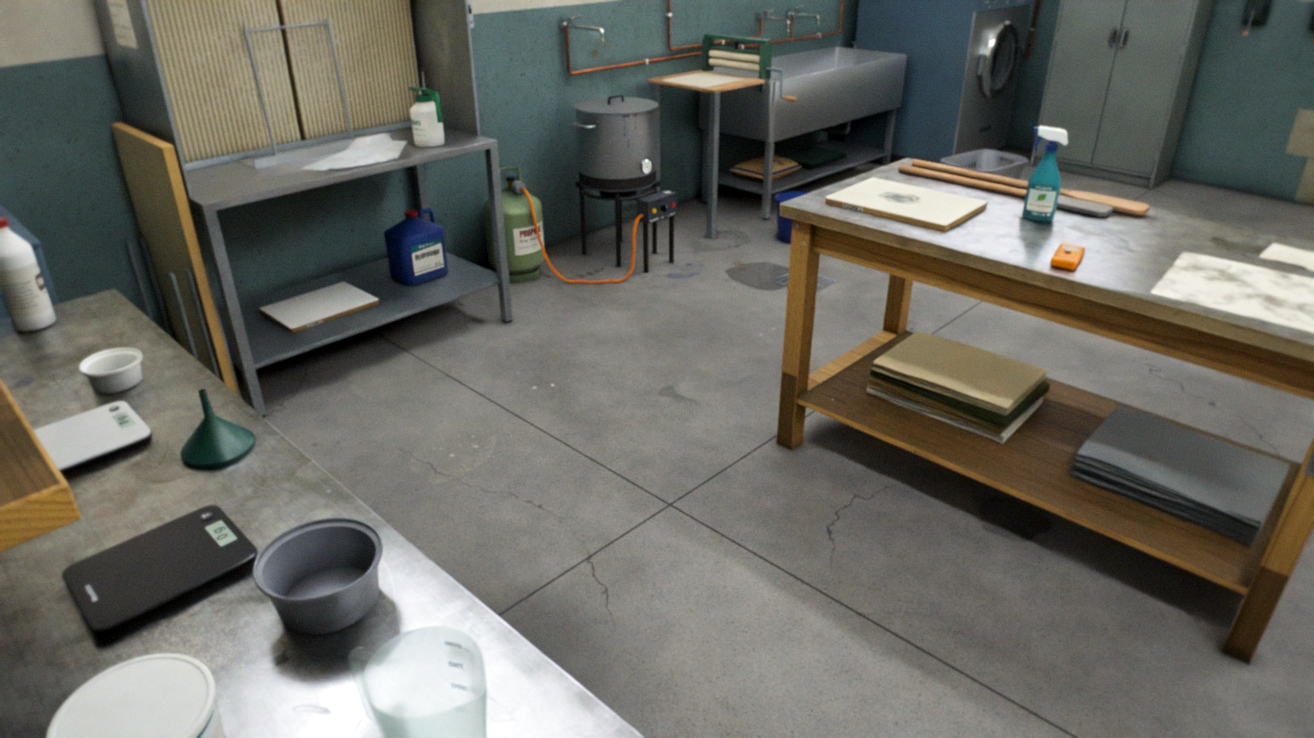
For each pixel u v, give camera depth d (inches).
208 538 47.10
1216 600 92.03
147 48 106.42
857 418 110.56
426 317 159.91
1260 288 80.26
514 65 171.85
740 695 81.68
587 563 98.73
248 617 42.67
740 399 132.14
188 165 126.80
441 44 143.22
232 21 125.15
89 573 44.44
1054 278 83.64
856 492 110.61
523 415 128.22
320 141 140.62
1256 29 218.05
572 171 192.43
